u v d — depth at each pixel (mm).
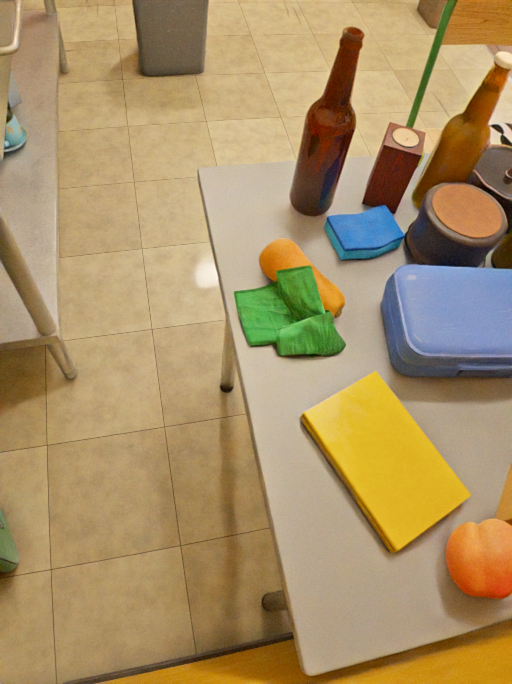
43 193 1364
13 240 887
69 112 1905
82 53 2102
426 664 449
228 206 756
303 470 570
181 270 1585
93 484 1241
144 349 1438
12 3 967
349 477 548
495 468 592
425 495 546
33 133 1477
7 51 767
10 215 1316
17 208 1330
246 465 1302
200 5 1834
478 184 736
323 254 727
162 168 1798
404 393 630
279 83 2114
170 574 1158
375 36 2384
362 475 551
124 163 1794
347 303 689
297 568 518
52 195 1363
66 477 1243
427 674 407
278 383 620
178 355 1439
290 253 651
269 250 655
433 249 681
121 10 2296
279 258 649
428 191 686
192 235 1659
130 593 1130
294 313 656
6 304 1183
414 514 535
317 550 529
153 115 1938
